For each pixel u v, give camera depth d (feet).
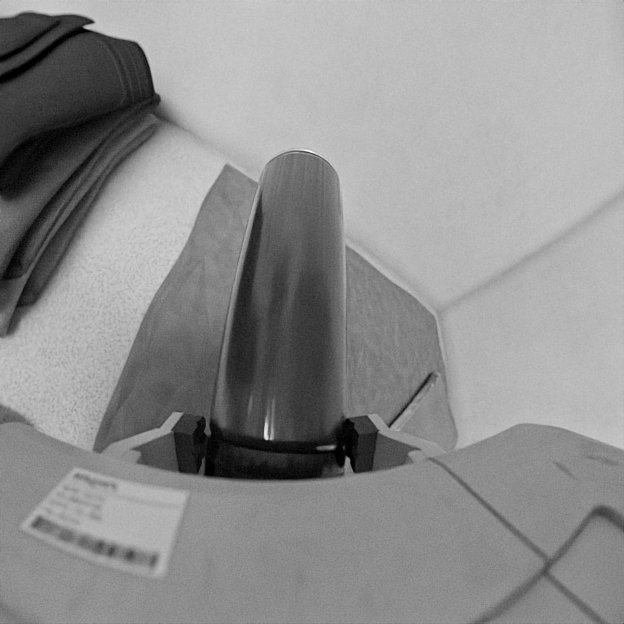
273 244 0.335
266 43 0.727
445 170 1.055
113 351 0.540
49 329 0.430
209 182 1.006
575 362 0.840
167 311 0.683
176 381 0.624
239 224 1.010
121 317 0.589
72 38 0.331
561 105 0.565
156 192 0.816
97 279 0.573
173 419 0.259
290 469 0.213
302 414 0.242
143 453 0.191
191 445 0.239
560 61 0.436
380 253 1.619
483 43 0.546
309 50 0.742
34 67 0.264
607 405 0.587
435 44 0.620
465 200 1.157
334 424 0.262
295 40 0.713
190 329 0.713
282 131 1.053
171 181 0.879
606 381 0.630
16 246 0.318
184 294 0.741
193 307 0.747
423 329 1.664
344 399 0.297
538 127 0.698
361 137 1.026
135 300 0.635
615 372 0.593
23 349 0.360
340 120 0.976
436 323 1.861
